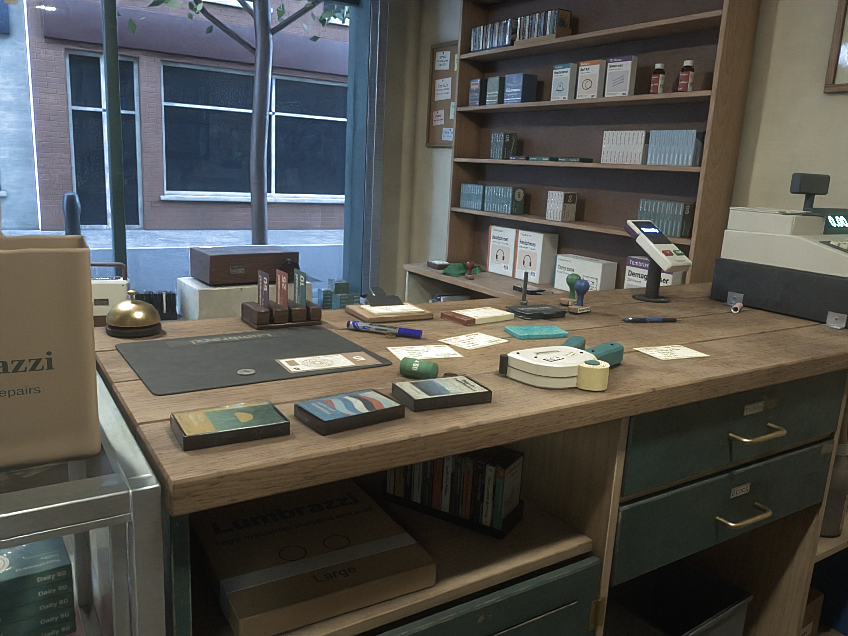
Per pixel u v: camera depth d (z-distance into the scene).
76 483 0.625
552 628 0.991
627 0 2.417
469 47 3.004
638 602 1.592
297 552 0.906
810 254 1.518
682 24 2.117
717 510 1.166
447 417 0.818
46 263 0.607
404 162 3.650
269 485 0.674
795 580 1.439
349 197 3.686
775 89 2.009
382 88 3.385
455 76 3.303
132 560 0.638
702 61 2.190
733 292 1.669
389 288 3.765
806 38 1.925
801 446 1.303
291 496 1.055
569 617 1.007
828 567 1.812
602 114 2.550
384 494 1.131
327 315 1.319
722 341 1.285
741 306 1.591
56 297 0.616
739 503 1.200
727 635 1.408
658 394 0.981
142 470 0.657
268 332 1.156
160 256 8.310
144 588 0.643
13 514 0.569
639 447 1.012
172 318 2.893
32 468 2.508
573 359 0.966
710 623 1.337
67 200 4.913
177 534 0.655
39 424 0.632
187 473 0.639
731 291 1.676
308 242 10.513
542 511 1.124
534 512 1.120
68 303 0.622
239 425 0.719
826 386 1.282
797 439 1.264
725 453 1.142
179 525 0.654
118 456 0.684
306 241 10.627
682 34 2.243
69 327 0.626
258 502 1.031
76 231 4.984
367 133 3.478
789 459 1.264
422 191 3.631
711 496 1.146
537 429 0.862
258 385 0.894
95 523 0.606
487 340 1.190
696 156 2.123
